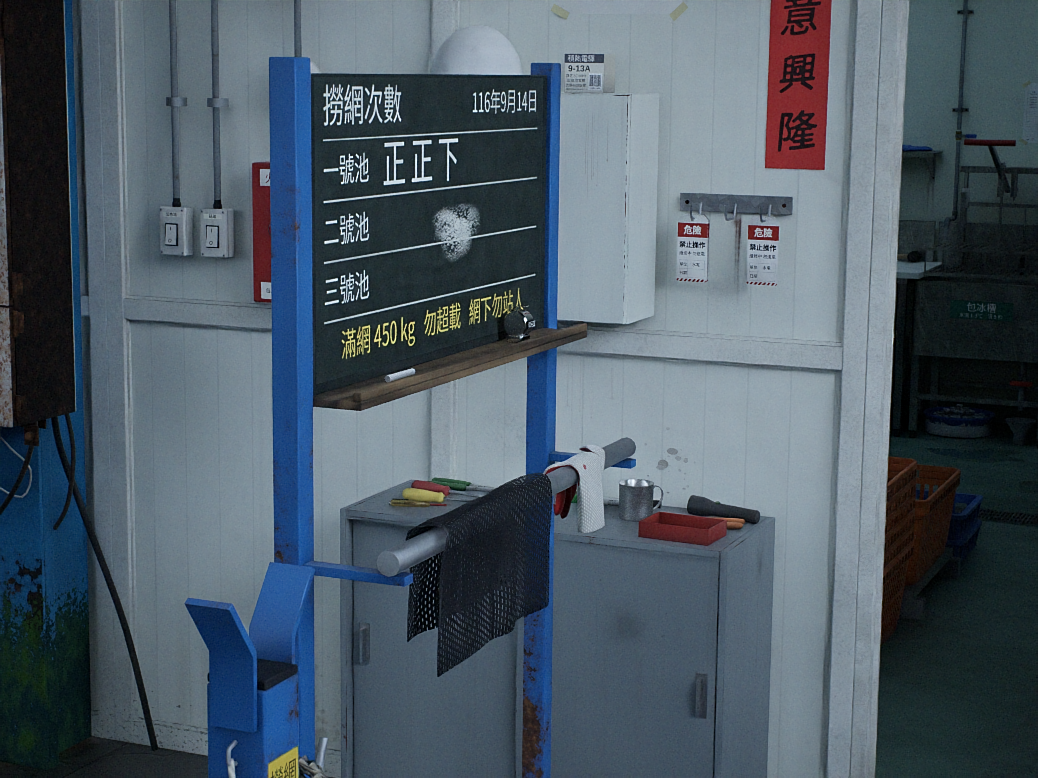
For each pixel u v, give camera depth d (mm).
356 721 4510
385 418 4768
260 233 4726
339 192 2580
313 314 2542
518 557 2821
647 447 4501
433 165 2833
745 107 4288
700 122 4334
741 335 4369
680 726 4157
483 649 4347
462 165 2924
